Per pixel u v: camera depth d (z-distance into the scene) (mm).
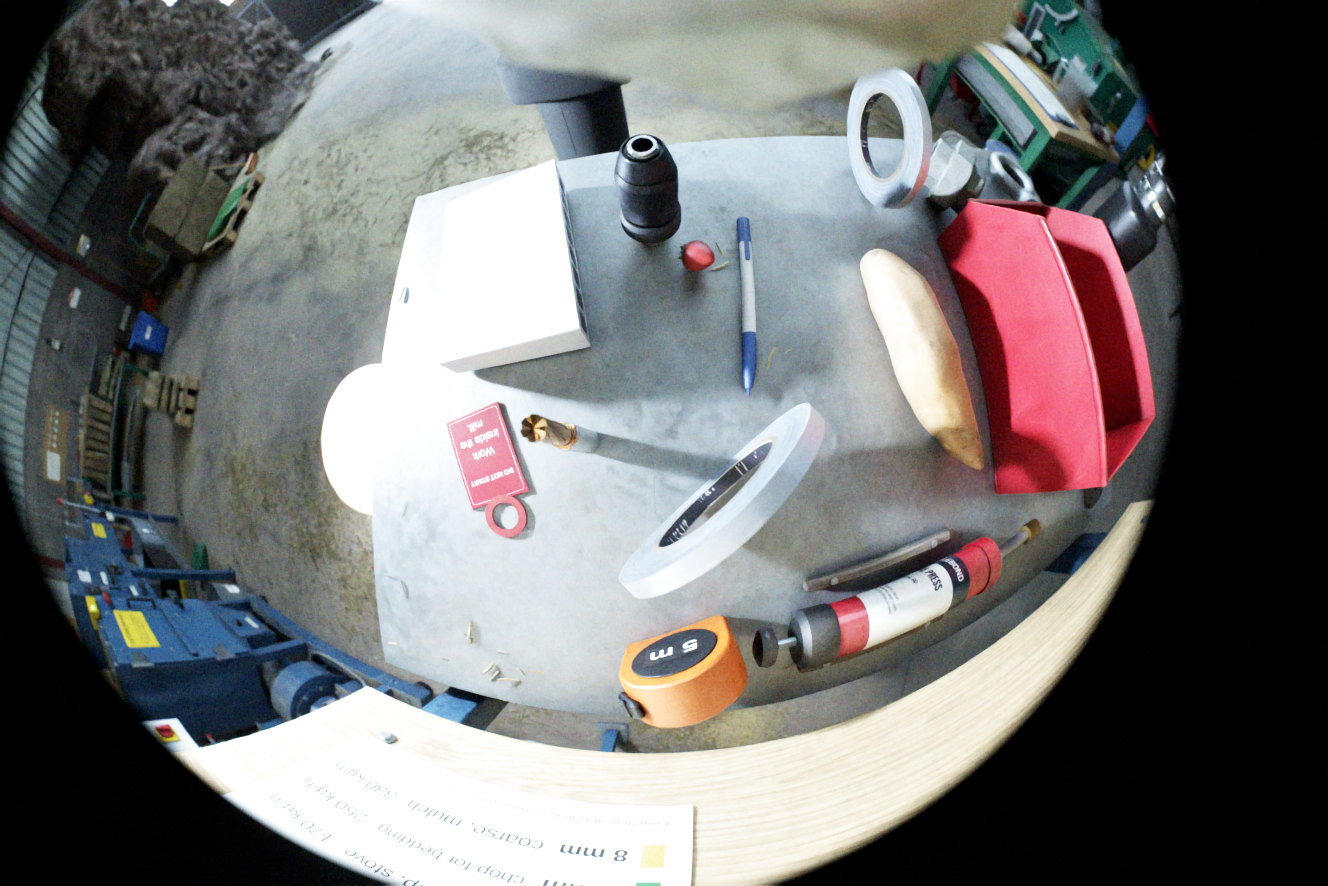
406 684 752
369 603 956
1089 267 93
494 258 277
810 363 229
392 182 1809
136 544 792
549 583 209
